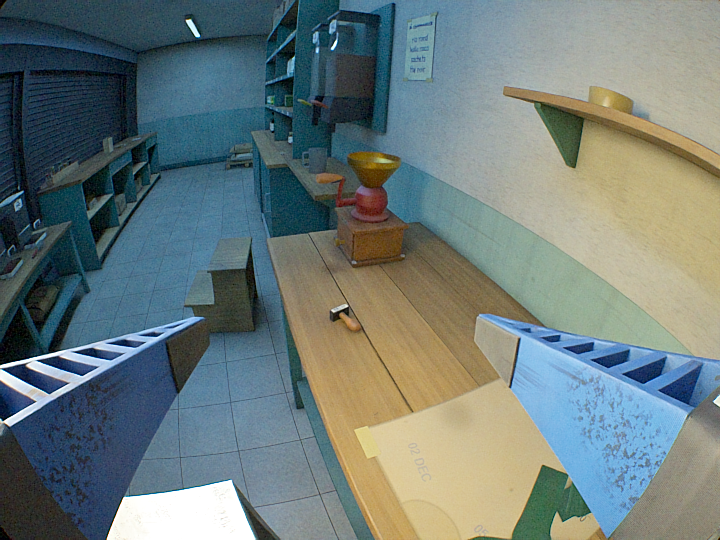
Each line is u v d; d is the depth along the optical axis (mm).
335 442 475
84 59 2174
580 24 444
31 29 780
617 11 334
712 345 301
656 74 326
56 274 2151
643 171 436
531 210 759
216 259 1784
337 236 1082
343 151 2021
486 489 393
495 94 780
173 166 5758
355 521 848
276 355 1811
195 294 1850
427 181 1198
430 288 882
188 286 2322
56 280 1868
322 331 709
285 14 2061
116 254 2667
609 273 560
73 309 1860
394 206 1484
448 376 610
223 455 1206
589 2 387
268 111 3812
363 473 426
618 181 501
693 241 348
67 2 914
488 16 694
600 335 589
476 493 388
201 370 1633
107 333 1733
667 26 235
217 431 1314
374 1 1274
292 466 1217
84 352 53
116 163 2860
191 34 4029
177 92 5036
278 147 2742
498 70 740
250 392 1556
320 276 902
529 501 359
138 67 4356
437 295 855
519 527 321
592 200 577
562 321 701
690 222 350
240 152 5606
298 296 815
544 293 753
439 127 1063
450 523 346
